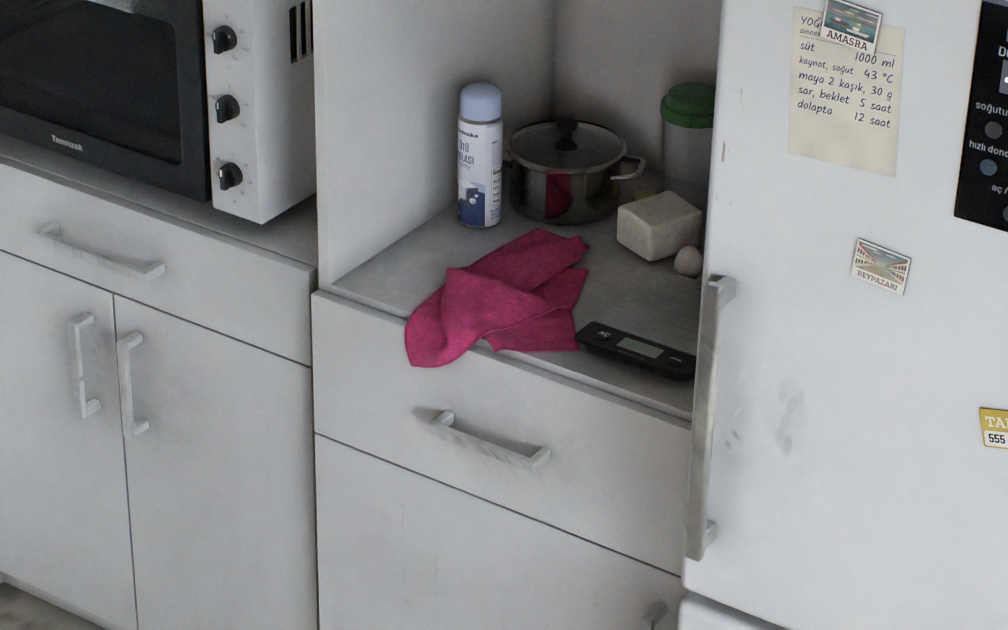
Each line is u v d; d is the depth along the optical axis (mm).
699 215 3146
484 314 2976
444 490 3076
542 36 3339
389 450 3103
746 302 2509
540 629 3085
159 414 3386
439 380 2996
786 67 2356
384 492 3142
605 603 2997
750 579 2671
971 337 2368
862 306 2427
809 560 2611
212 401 3308
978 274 2332
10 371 3541
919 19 2249
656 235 3114
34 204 3345
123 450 3469
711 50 3231
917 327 2399
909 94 2290
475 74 3215
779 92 2373
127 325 3343
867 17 2276
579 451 2911
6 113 3351
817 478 2555
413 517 3131
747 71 2384
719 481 2636
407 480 3107
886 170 2341
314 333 3089
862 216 2380
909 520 2509
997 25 2203
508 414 2953
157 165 3219
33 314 3452
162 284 3263
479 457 3014
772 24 2344
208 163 3174
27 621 3812
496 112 3130
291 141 3163
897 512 2514
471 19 3164
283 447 3265
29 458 3606
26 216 3366
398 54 3038
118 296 3327
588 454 2905
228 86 3085
